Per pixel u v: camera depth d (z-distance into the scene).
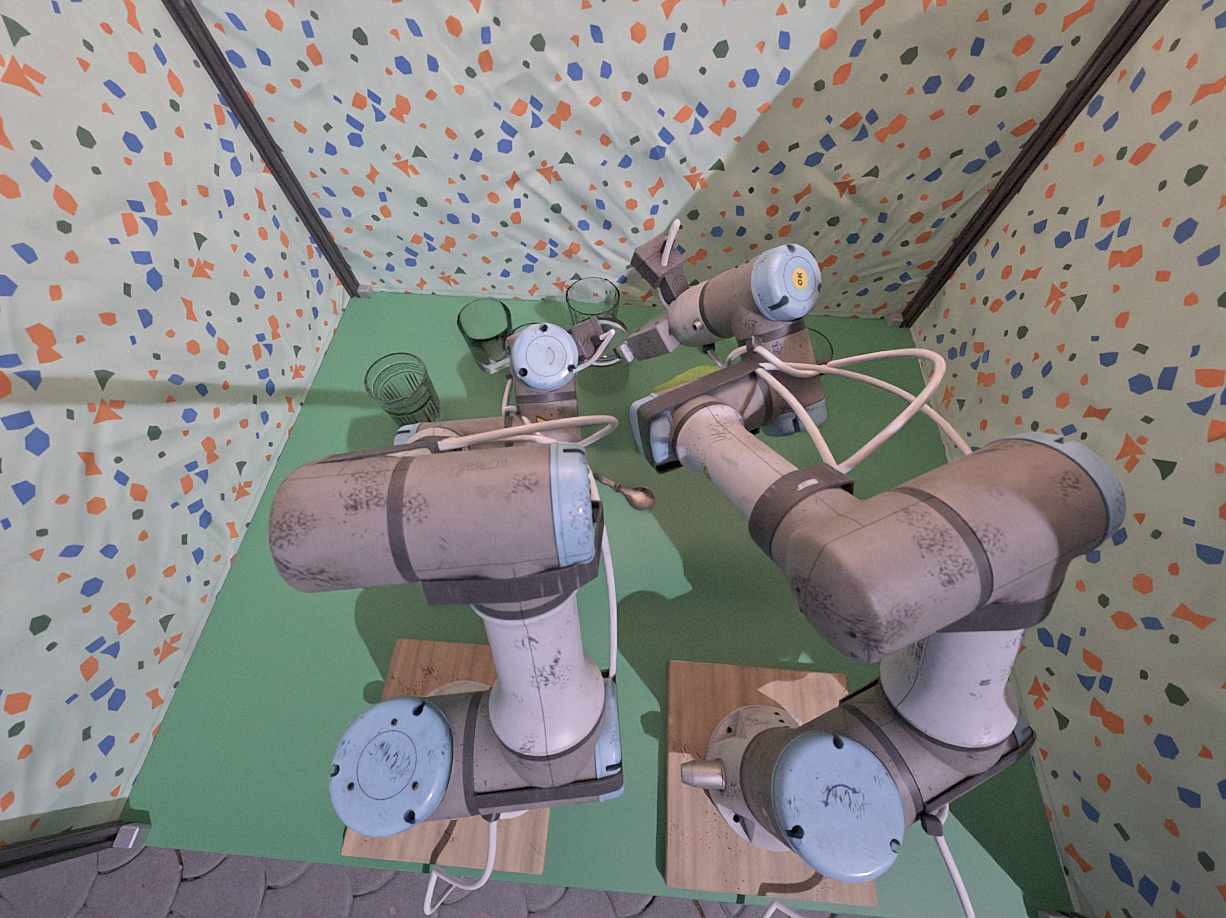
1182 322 0.426
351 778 0.354
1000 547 0.242
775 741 0.412
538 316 0.861
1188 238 0.425
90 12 0.449
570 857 0.507
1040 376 0.570
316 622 0.618
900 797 0.359
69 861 1.149
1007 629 0.285
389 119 0.620
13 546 0.417
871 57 0.525
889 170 0.630
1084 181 0.529
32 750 0.441
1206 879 0.383
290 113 0.622
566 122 0.607
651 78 0.558
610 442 0.741
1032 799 0.530
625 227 0.733
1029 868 0.503
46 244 0.427
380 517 0.253
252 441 0.675
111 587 0.500
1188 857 0.396
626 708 0.572
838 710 0.414
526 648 0.306
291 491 0.258
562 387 0.469
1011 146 0.593
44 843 0.438
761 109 0.578
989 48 0.511
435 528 0.254
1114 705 0.462
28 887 1.127
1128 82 0.488
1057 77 0.528
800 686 0.567
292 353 0.743
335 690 0.581
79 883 1.131
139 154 0.500
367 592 0.635
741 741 0.483
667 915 1.103
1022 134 0.581
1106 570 0.478
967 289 0.706
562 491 0.258
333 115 0.621
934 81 0.540
